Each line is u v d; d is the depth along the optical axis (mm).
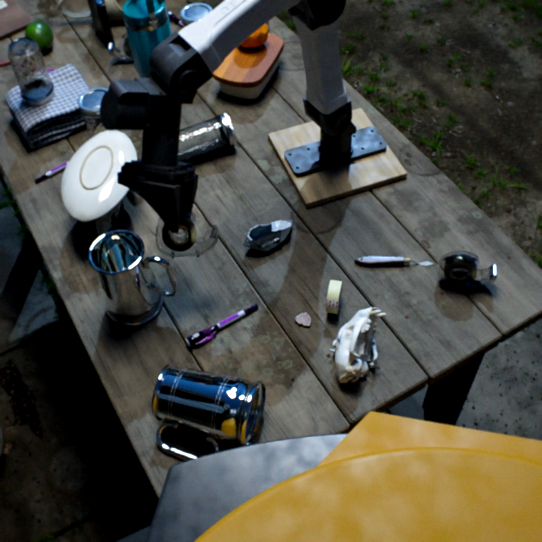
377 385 1087
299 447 580
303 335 1150
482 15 3029
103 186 1224
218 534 493
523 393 1905
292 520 497
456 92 2701
